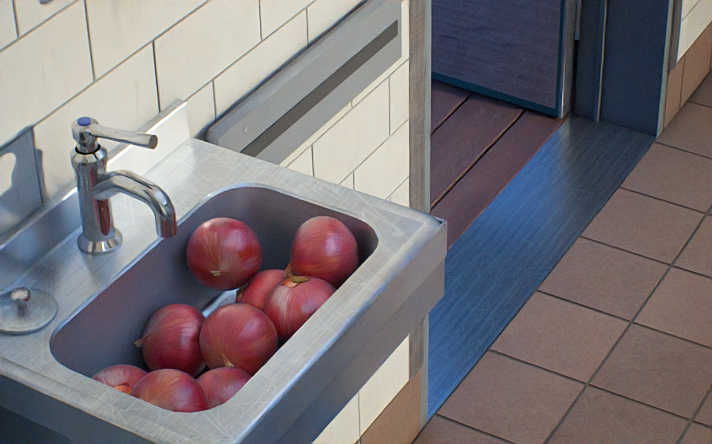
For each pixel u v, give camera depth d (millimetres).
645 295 3005
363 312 1532
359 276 1572
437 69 3634
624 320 2949
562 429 2709
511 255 3117
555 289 3027
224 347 1554
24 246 1576
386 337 1603
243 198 1718
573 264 3089
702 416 2724
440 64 3621
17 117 1527
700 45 3551
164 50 1714
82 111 1617
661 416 2728
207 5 1762
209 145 1770
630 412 2739
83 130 1534
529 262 3098
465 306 2991
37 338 1502
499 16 3459
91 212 1586
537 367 2846
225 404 1423
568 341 2900
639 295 3005
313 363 1469
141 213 1668
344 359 1525
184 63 1756
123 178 1545
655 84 3389
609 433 2697
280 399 1430
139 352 1640
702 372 2819
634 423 2716
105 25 1608
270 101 1901
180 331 1592
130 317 1615
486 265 3093
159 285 1647
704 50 3593
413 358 2580
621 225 3191
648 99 3418
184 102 1759
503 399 2776
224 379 1520
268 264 1753
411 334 2544
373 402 2494
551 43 3418
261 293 1641
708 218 3205
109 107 1657
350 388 1562
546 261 3099
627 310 2969
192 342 1592
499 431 2709
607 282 3040
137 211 1671
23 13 1488
